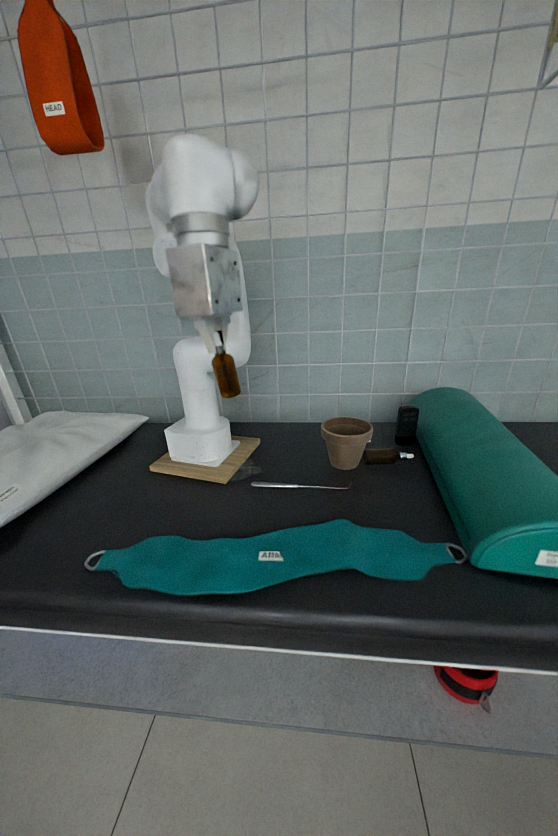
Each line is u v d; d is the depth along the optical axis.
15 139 0.884
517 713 0.579
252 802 0.639
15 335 1.132
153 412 1.205
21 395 1.177
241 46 0.757
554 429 0.859
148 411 1.206
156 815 0.629
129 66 0.794
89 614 0.444
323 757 0.695
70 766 0.701
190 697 0.627
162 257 0.601
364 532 0.535
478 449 0.600
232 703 0.614
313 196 0.867
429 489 0.645
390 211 0.863
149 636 0.456
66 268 1.016
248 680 0.649
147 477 0.737
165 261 0.604
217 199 0.402
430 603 0.418
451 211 0.849
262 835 0.600
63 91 0.585
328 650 0.426
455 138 0.786
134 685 0.651
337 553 0.484
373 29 0.723
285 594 0.442
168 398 1.173
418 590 0.436
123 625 0.451
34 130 0.818
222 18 0.741
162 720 0.768
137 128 0.845
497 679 0.630
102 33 0.773
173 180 0.385
